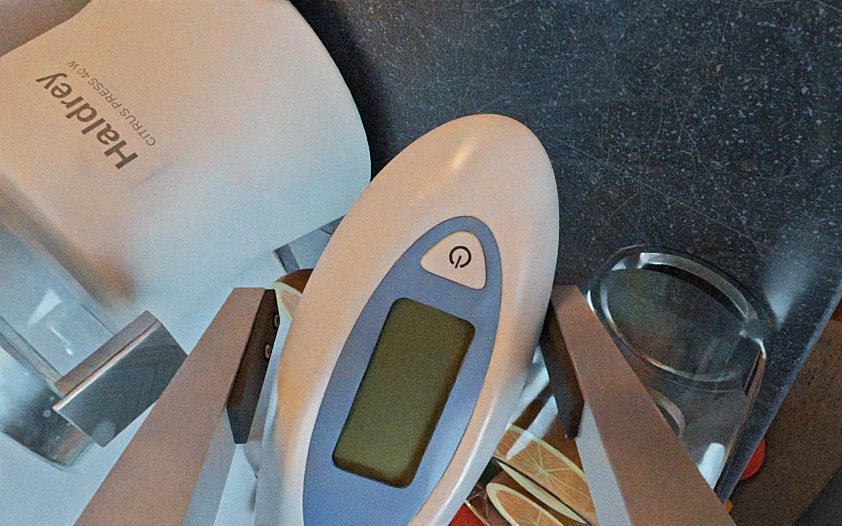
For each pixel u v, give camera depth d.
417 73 0.223
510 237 0.097
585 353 0.105
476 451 0.103
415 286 0.098
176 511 0.077
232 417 0.095
